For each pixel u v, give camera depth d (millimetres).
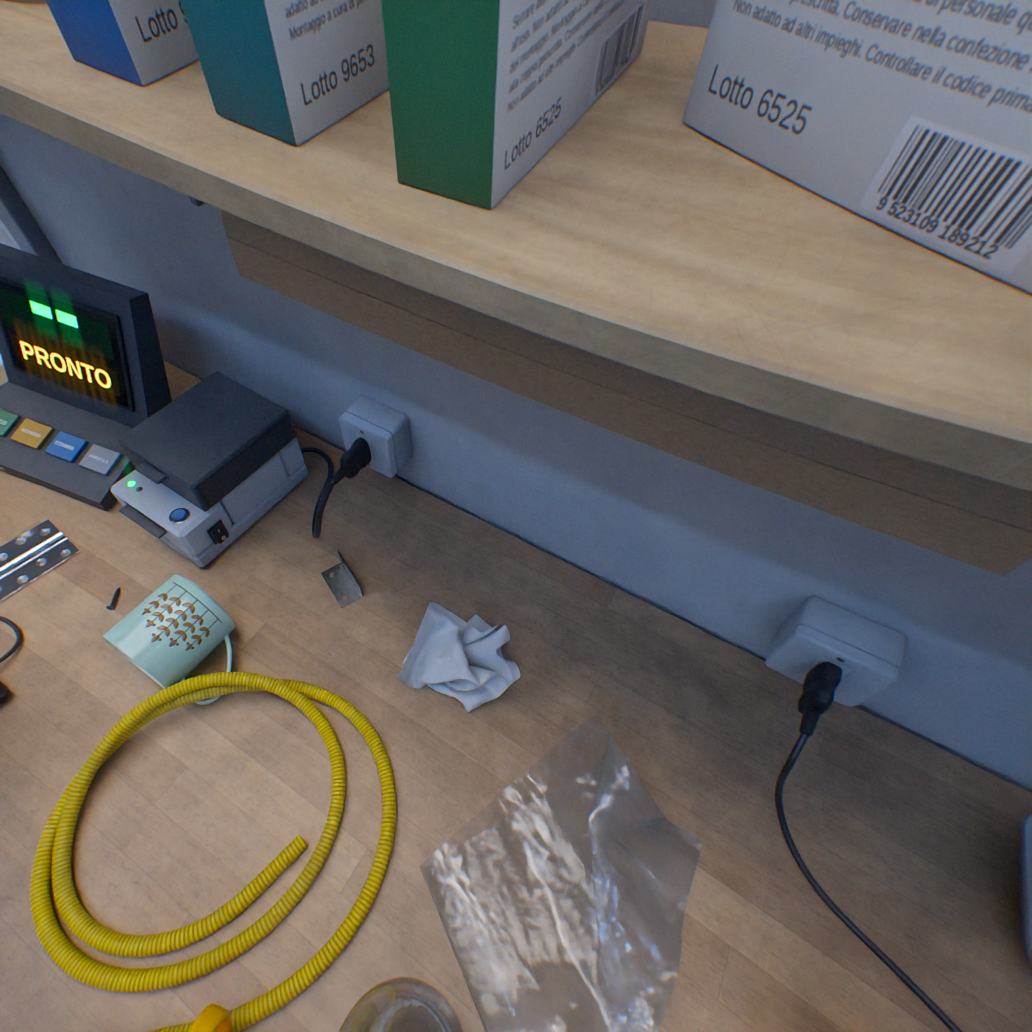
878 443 190
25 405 906
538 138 257
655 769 637
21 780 654
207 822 621
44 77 315
